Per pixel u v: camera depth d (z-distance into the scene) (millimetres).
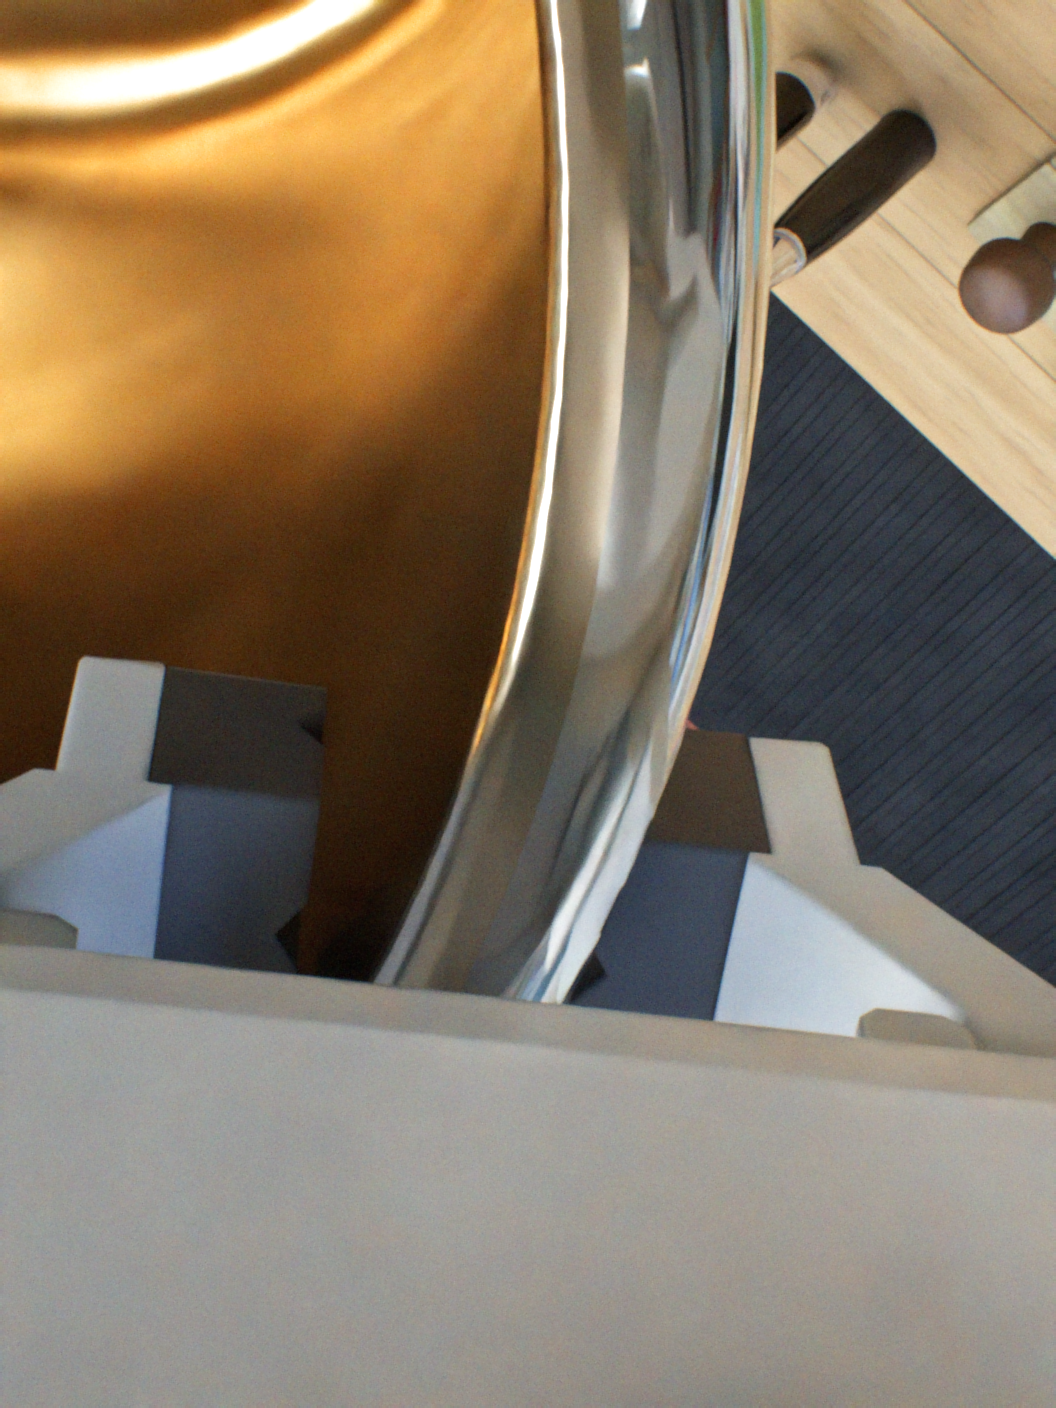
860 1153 131
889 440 1766
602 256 138
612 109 135
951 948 164
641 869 172
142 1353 113
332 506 255
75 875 162
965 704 1846
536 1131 128
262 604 252
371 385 269
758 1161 129
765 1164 129
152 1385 111
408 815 181
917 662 1848
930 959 162
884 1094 135
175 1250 118
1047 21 565
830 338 636
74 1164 122
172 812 170
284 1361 113
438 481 227
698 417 142
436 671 194
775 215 626
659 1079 133
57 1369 111
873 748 1911
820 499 1819
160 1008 132
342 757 209
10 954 135
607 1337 117
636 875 173
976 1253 126
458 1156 126
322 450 268
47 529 295
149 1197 121
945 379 625
